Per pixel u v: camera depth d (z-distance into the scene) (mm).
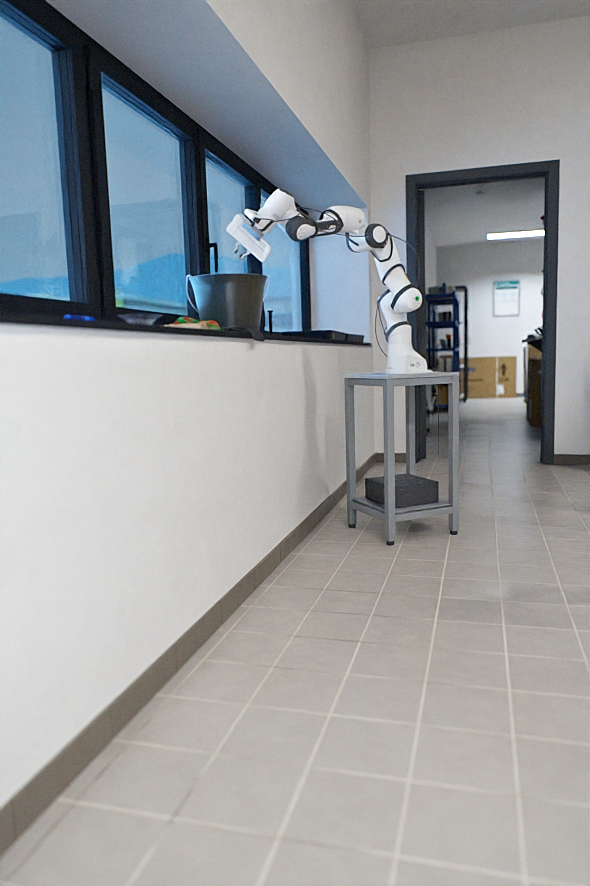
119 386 1539
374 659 1858
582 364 4774
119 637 1545
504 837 1162
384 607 2239
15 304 1825
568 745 1426
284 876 1090
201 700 1663
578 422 4833
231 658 1892
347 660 1857
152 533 1698
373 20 4539
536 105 4630
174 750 1453
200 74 2528
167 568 1780
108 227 2278
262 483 2554
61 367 1326
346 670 1798
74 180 2125
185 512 1887
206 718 1579
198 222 3002
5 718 1174
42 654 1273
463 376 12160
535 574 2521
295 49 2975
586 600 2245
